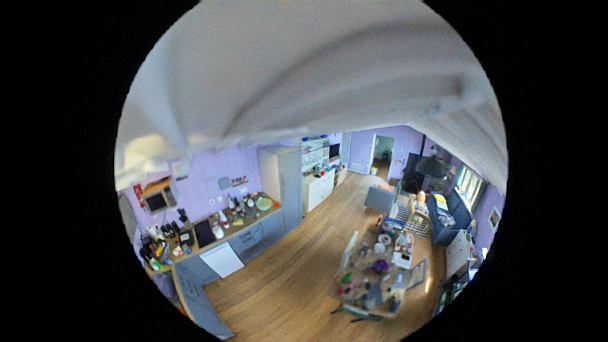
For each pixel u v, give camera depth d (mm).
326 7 91
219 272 1062
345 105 641
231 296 857
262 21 105
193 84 185
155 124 97
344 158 5725
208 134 710
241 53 175
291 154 1874
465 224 985
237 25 92
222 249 1145
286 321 687
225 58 166
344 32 164
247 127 577
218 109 416
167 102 135
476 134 318
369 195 2797
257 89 382
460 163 2000
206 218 1380
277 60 247
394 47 142
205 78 194
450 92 255
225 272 1153
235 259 1322
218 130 721
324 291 1223
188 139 595
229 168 1670
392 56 156
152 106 60
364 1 62
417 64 130
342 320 697
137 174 339
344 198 3688
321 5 86
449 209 1944
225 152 1565
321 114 751
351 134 5319
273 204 1911
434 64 103
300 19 120
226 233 1245
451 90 247
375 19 105
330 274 1524
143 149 243
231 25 85
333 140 4100
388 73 180
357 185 4451
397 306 415
